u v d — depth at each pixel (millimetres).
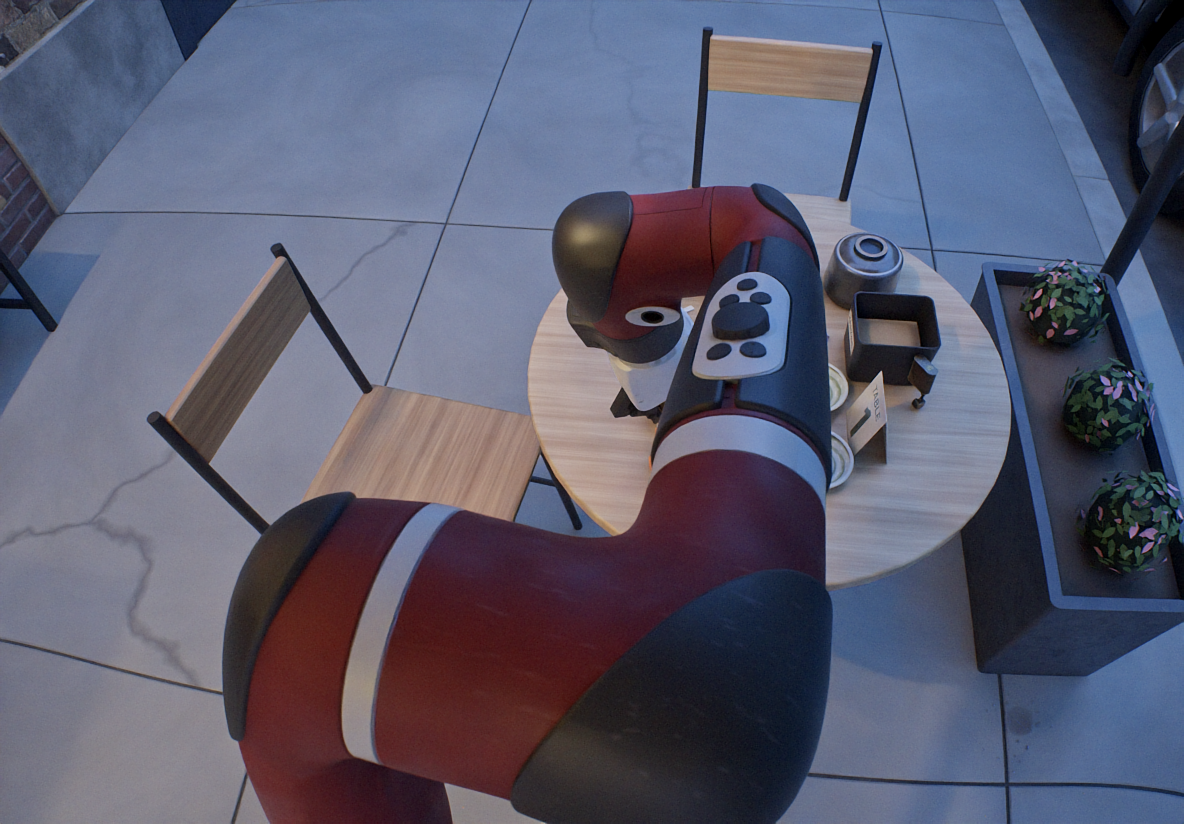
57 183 2584
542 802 259
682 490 335
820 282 503
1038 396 1507
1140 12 2506
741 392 374
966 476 997
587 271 597
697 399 381
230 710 298
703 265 578
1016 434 1437
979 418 1050
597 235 589
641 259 588
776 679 263
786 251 489
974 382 1087
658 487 352
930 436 1036
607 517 985
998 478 1521
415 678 260
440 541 285
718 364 398
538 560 284
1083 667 1473
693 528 310
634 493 1004
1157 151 2548
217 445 1131
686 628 263
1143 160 2560
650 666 254
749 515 316
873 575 925
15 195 2414
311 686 268
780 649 270
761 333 413
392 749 269
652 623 266
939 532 952
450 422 1432
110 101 2797
